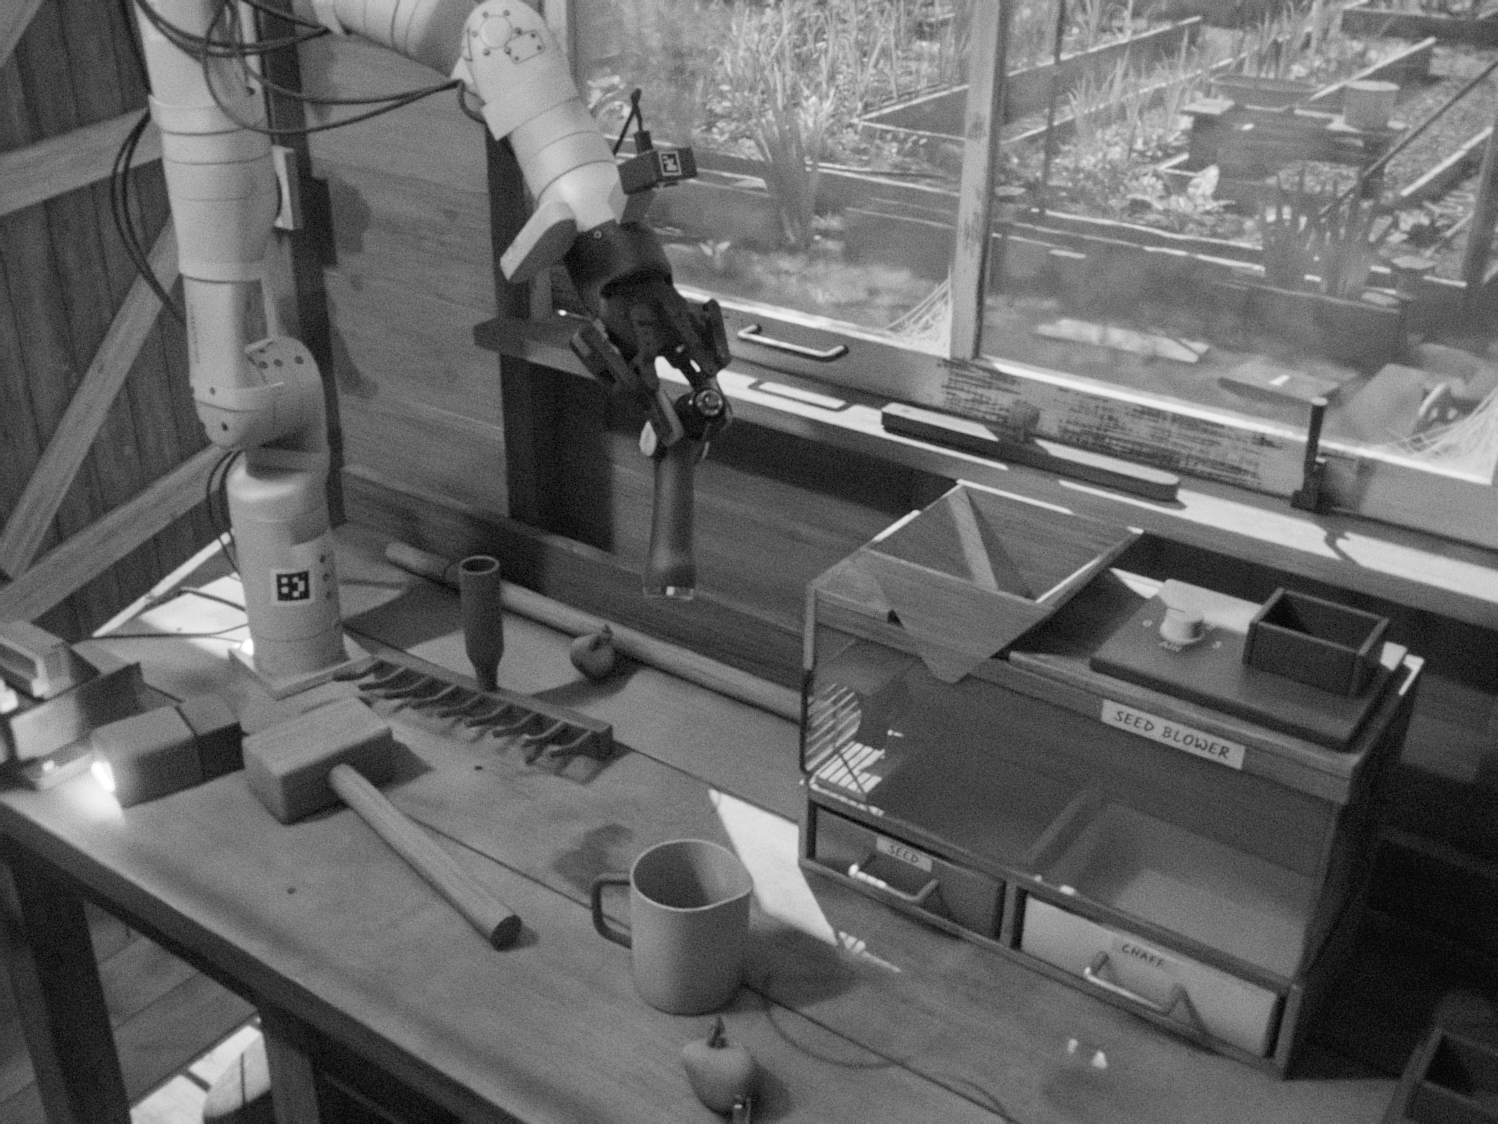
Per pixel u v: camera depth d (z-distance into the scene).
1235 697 1.052
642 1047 1.146
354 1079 1.313
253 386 1.430
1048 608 1.093
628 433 1.711
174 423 3.492
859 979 1.213
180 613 1.713
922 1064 1.134
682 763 1.470
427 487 1.947
